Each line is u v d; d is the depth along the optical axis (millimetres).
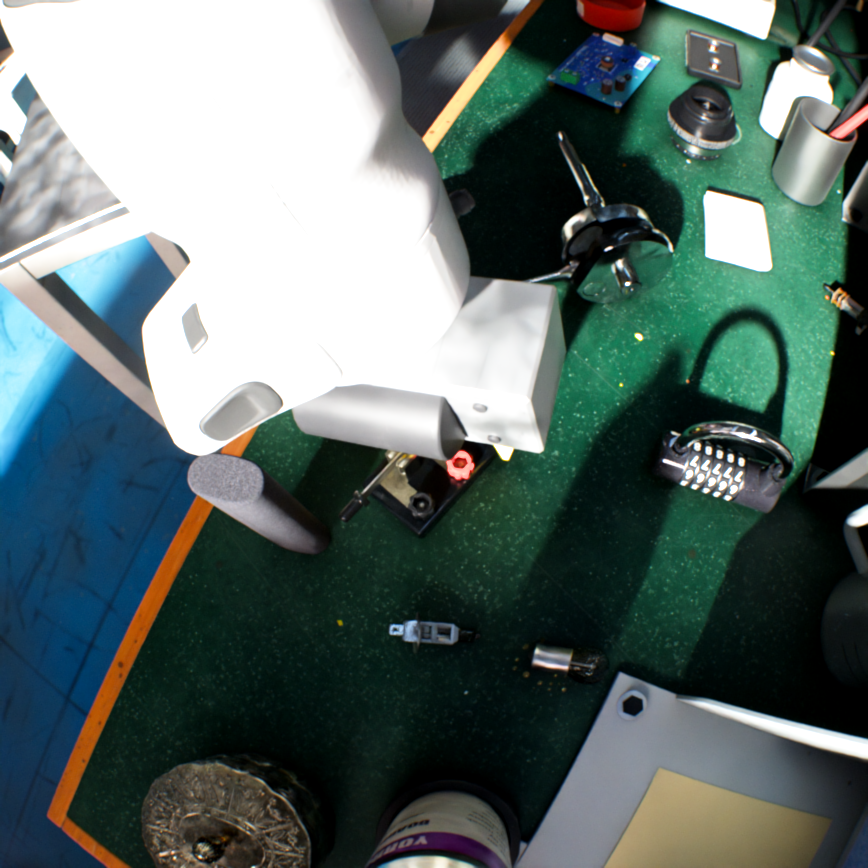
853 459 294
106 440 1319
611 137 481
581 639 350
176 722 355
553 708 338
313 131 130
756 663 329
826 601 334
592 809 307
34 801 1035
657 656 340
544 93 508
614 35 537
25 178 557
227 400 207
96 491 1278
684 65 513
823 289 411
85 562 1223
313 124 129
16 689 1133
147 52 98
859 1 384
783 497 362
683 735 316
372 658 360
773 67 509
